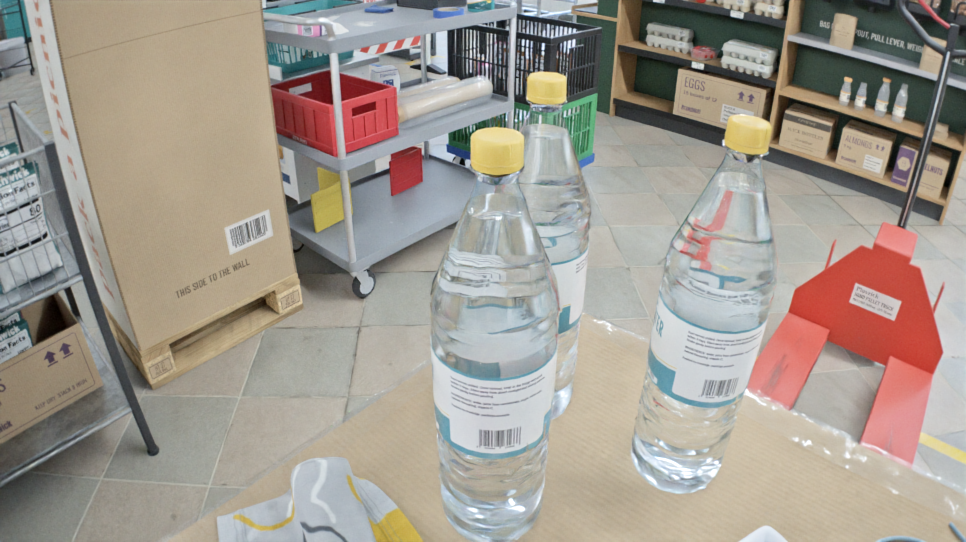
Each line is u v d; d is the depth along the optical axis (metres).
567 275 0.518
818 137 3.153
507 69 2.592
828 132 3.106
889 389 1.656
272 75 2.348
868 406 1.720
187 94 1.522
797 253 2.519
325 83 2.225
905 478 0.524
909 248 1.685
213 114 1.605
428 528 0.493
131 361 1.818
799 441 0.575
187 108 1.536
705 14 3.561
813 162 3.240
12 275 1.093
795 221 2.778
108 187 1.428
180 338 1.907
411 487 0.529
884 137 2.958
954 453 1.529
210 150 1.637
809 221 2.786
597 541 0.485
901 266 1.676
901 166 2.891
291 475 0.493
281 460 1.535
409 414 0.607
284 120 2.041
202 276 1.749
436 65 5.098
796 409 1.721
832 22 3.070
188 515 1.358
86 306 2.071
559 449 0.572
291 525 0.483
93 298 1.254
